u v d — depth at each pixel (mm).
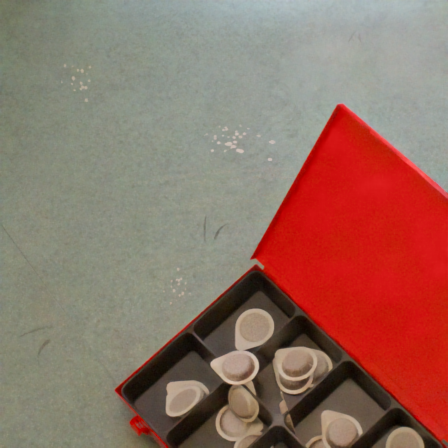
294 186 1825
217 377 1886
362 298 1787
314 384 1861
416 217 1718
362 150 1754
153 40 2161
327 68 2096
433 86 2058
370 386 1822
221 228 1993
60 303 1970
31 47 2185
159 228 2006
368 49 2103
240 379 1810
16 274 2001
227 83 2106
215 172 2037
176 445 1844
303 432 1834
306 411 1837
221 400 1856
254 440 1826
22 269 2003
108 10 2199
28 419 1894
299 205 1829
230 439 1839
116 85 2131
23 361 1935
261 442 1795
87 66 2154
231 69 2117
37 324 1959
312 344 1890
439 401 1735
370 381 1808
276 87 2092
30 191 2062
